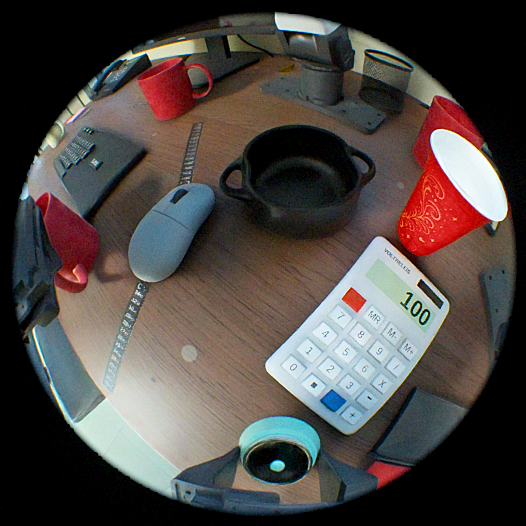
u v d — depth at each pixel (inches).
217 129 10.61
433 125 6.33
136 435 29.36
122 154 10.28
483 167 3.89
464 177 4.84
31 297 2.76
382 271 6.58
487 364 5.23
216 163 9.66
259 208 6.49
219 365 6.87
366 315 6.21
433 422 4.96
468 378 5.31
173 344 7.22
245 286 7.66
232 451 5.10
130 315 7.69
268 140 7.47
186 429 6.12
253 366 6.77
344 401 5.54
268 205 6.08
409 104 10.77
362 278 6.63
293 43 6.42
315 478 5.02
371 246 6.87
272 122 10.36
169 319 7.53
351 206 6.32
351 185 7.68
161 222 7.09
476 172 4.25
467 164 4.44
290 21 4.84
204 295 7.70
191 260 8.18
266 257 7.92
